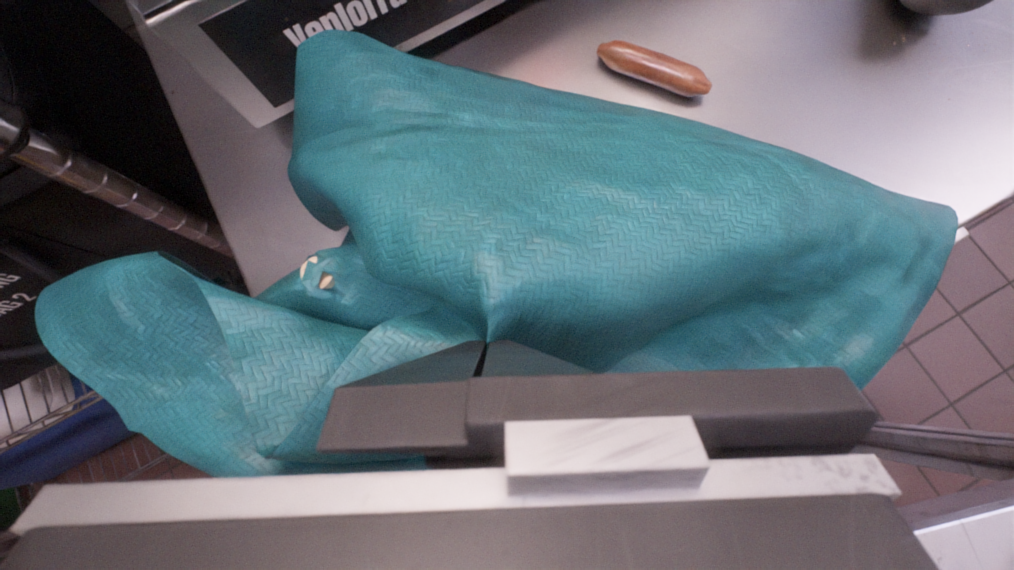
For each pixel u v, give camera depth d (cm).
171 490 5.2
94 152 38.9
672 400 5.6
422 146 18.9
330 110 22.8
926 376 107.4
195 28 22.8
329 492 5.2
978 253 113.1
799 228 19.0
